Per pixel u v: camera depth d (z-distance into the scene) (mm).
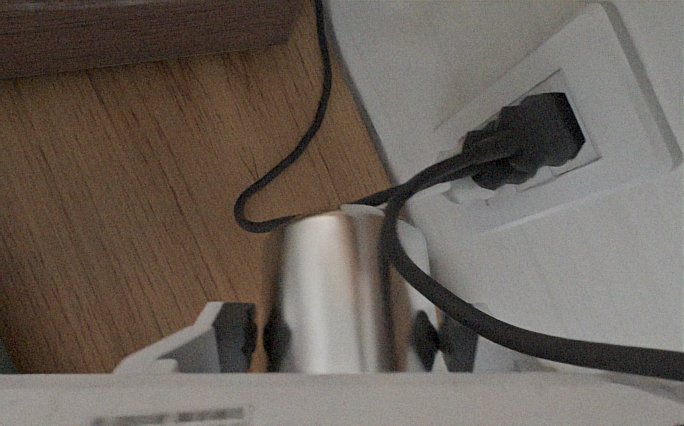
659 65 166
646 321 209
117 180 247
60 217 231
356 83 342
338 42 342
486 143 169
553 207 214
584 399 82
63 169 236
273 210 285
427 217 327
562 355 91
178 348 109
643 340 214
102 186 243
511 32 213
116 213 243
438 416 77
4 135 228
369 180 323
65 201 234
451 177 191
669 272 191
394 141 327
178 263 252
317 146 309
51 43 209
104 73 256
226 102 286
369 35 307
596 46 170
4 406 77
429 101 280
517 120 177
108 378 86
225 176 275
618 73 167
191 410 77
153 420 75
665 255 190
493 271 287
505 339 99
